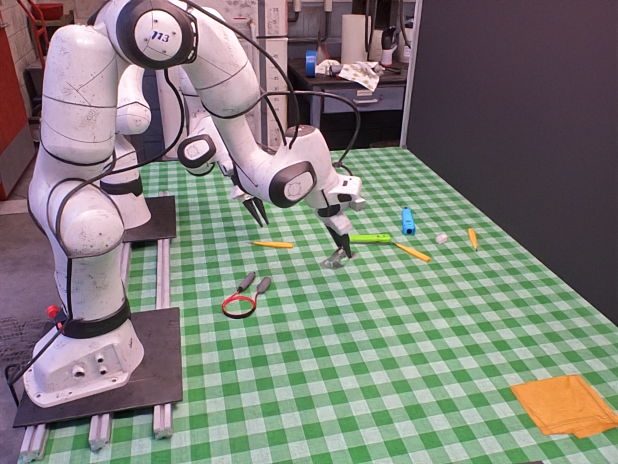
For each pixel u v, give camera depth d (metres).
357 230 1.628
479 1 1.647
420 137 2.161
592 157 1.253
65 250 0.782
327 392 1.030
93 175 0.892
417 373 1.082
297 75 3.022
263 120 2.798
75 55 0.750
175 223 1.565
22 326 2.302
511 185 1.581
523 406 1.006
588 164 1.268
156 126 3.242
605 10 1.169
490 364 1.110
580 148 1.288
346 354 1.128
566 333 1.206
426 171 2.079
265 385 1.043
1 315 2.367
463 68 1.780
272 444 0.919
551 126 1.382
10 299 2.474
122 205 1.499
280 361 1.104
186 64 0.854
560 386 1.045
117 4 0.766
